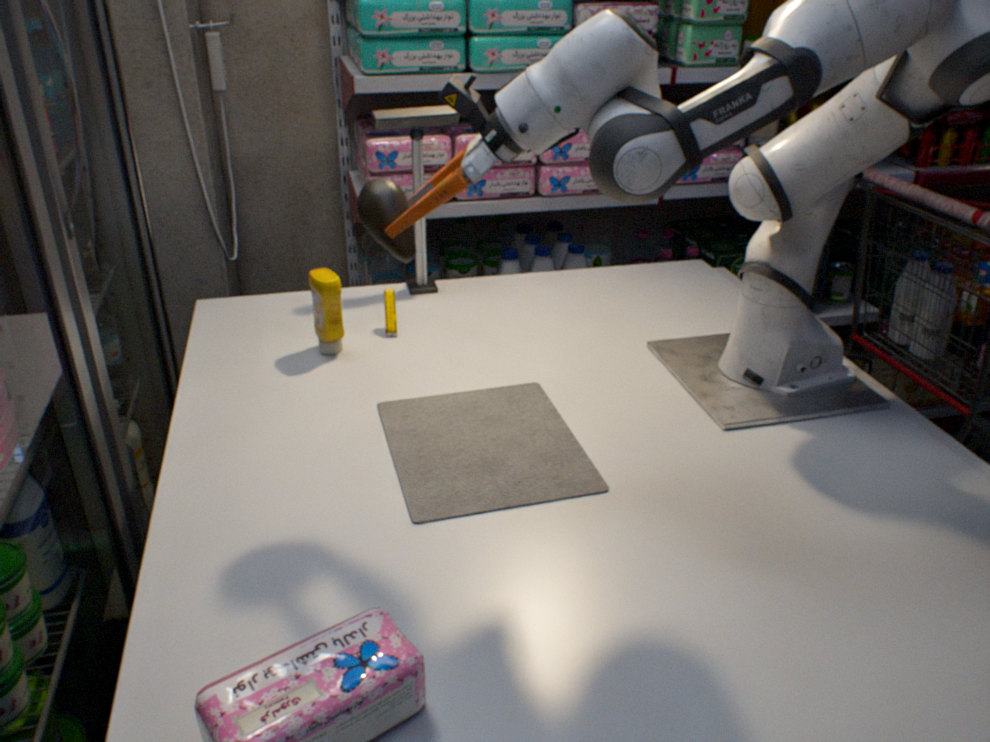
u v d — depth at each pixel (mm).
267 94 2092
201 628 872
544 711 783
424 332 1530
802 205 1166
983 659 842
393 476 1122
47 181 1059
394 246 1034
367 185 1039
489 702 791
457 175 947
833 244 2587
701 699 796
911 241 2012
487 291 1709
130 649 845
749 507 1067
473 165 945
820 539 1011
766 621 888
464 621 885
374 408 1283
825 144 1112
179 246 1882
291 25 2031
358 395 1318
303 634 866
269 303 1644
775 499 1083
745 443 1203
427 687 807
